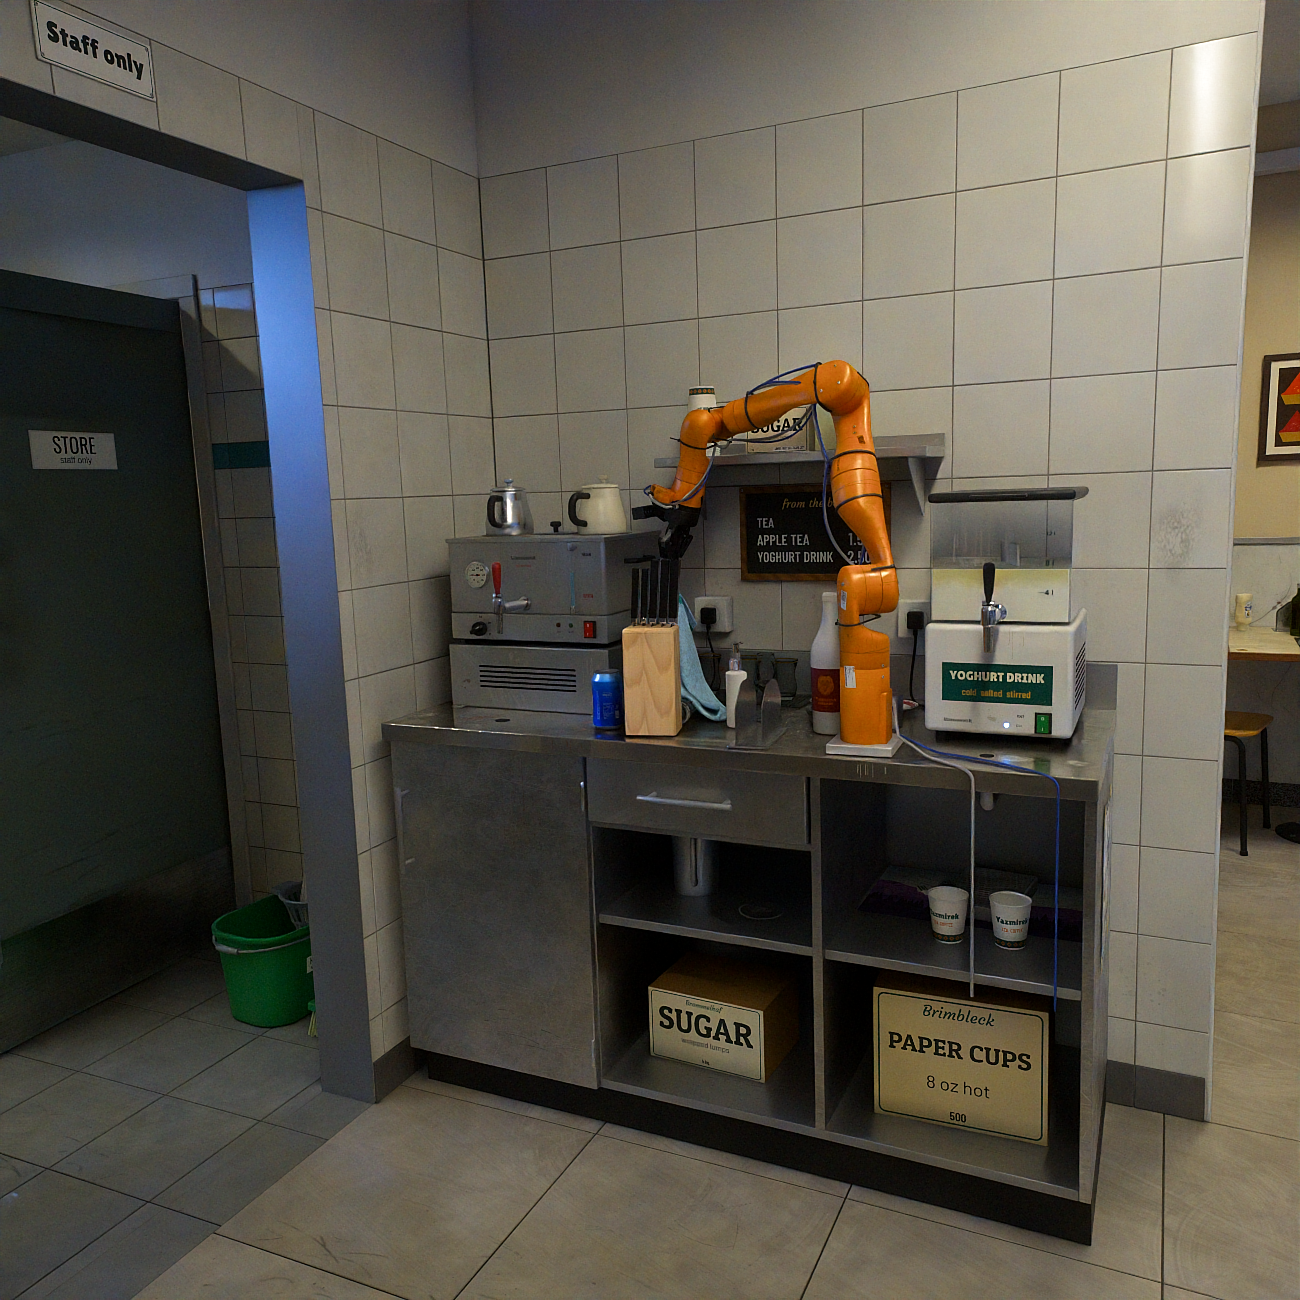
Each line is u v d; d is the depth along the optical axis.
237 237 3.194
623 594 2.501
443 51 2.684
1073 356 2.294
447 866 2.471
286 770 3.427
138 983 3.268
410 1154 2.374
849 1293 1.934
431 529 2.695
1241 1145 2.324
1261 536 4.473
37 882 2.946
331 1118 2.523
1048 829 2.427
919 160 2.367
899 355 2.444
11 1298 2.011
